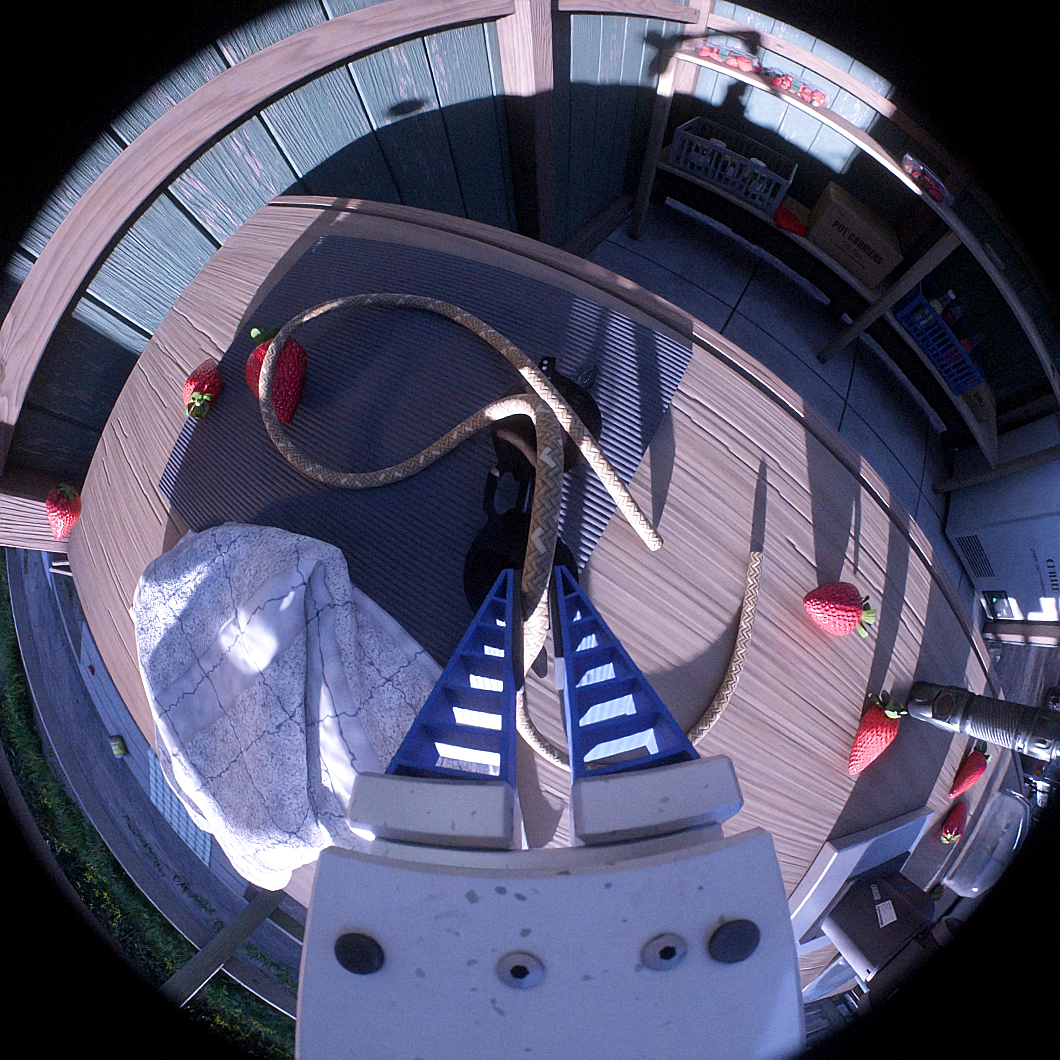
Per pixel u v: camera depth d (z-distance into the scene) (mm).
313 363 178
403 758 58
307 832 105
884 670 144
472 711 75
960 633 138
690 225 1163
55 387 133
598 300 175
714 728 151
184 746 105
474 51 204
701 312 1112
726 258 1137
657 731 65
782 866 134
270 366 140
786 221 694
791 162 560
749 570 153
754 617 148
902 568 150
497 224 672
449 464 166
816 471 159
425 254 182
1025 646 772
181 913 337
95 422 215
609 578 161
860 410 1043
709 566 159
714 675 153
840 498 157
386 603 162
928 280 510
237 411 179
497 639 88
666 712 62
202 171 139
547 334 170
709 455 163
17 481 104
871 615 129
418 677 153
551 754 145
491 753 67
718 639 155
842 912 92
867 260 579
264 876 97
